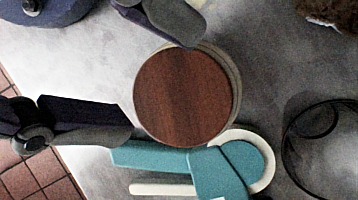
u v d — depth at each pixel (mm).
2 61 503
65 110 115
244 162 411
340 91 409
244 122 441
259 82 427
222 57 340
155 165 441
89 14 460
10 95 1559
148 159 442
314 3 385
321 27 400
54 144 114
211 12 424
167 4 102
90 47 469
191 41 117
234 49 426
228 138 413
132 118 476
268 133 437
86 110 122
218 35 427
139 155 444
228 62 340
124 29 453
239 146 408
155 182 458
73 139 117
